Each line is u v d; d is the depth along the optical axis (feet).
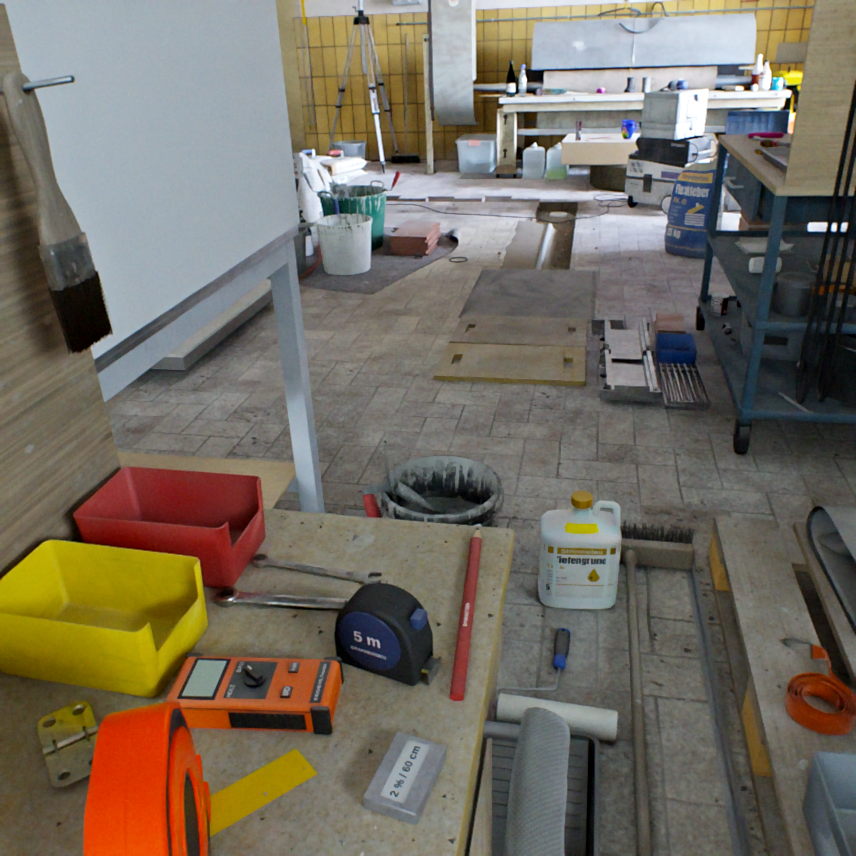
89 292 2.208
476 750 1.927
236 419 9.327
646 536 6.609
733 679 5.262
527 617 5.987
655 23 22.739
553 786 1.953
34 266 2.333
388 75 27.434
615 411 9.163
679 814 4.444
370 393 9.874
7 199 2.209
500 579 2.487
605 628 5.846
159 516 2.804
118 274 3.522
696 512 7.199
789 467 7.870
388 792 1.753
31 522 2.383
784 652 4.906
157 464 6.788
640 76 23.035
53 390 2.448
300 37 27.432
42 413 2.404
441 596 2.421
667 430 8.685
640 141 18.644
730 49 22.156
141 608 2.373
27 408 2.337
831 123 6.617
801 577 6.303
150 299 3.798
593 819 4.221
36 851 1.697
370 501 6.265
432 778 1.789
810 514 5.921
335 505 7.525
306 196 17.728
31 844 1.712
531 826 1.835
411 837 1.695
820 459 7.992
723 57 22.242
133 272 3.640
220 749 1.925
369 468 8.150
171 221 3.956
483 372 10.185
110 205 3.435
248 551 2.584
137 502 2.794
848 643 4.960
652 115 18.069
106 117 3.374
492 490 6.492
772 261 7.230
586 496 5.791
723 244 10.516
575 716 4.883
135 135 3.600
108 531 2.459
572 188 22.261
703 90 18.052
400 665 2.065
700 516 7.138
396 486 6.266
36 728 2.005
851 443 8.271
